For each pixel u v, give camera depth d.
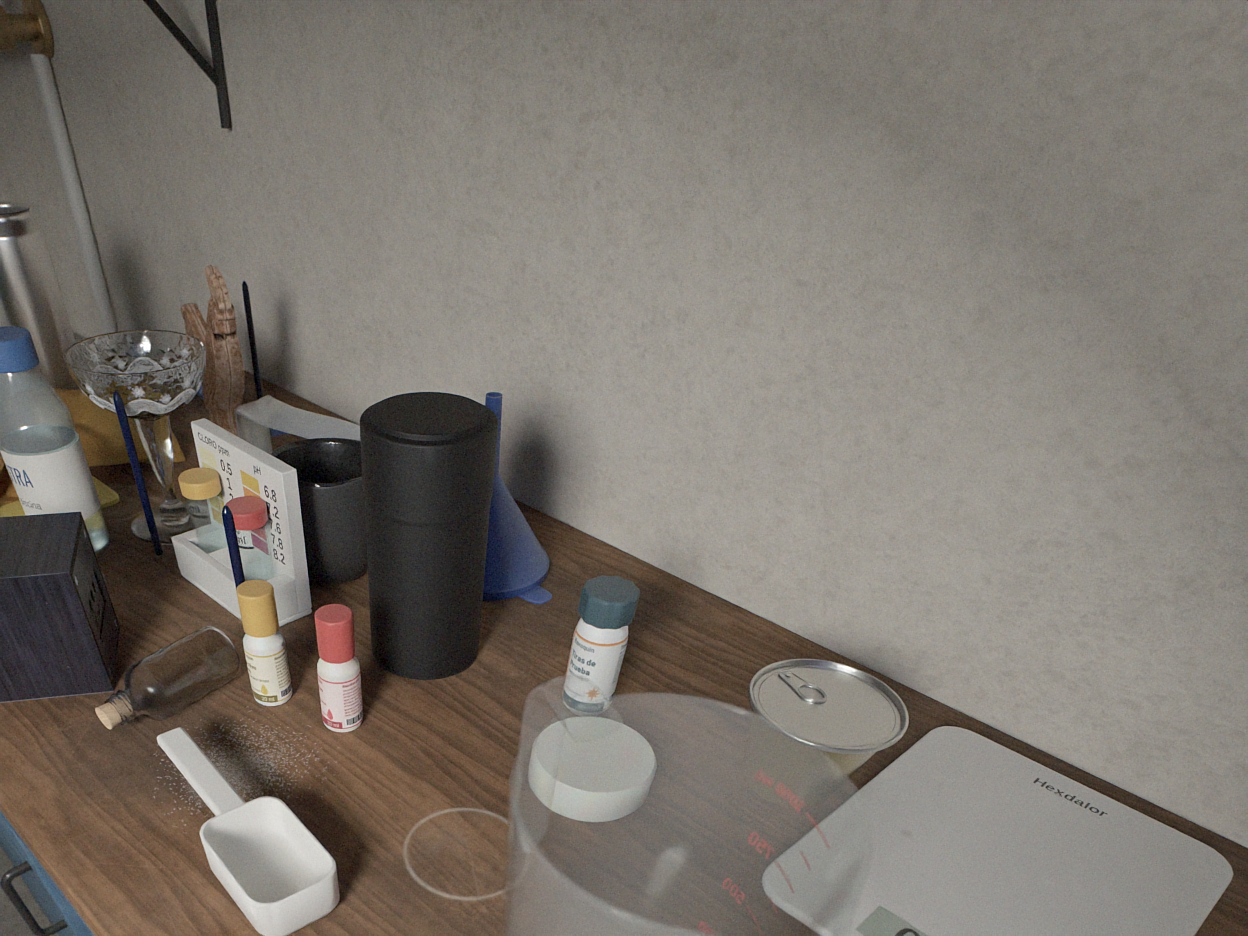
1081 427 0.404
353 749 0.488
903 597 0.512
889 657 0.539
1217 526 0.386
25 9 0.869
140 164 0.879
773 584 0.575
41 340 0.758
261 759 0.481
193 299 0.938
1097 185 0.358
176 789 0.463
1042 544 0.442
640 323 0.548
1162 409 0.379
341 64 0.619
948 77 0.375
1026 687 0.486
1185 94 0.327
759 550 0.569
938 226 0.405
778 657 0.556
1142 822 0.428
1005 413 0.424
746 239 0.473
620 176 0.508
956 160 0.388
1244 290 0.342
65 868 0.423
